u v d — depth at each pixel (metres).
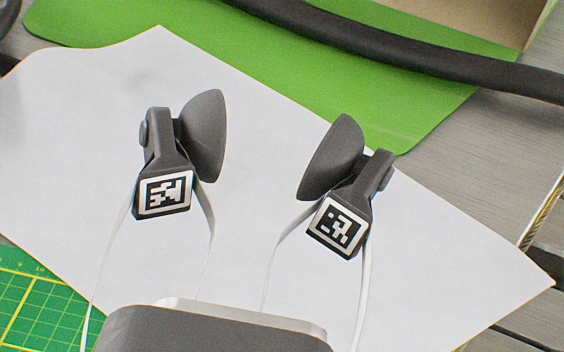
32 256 0.706
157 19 0.880
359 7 0.929
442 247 0.768
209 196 0.766
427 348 0.708
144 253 0.723
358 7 0.929
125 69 0.826
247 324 0.325
